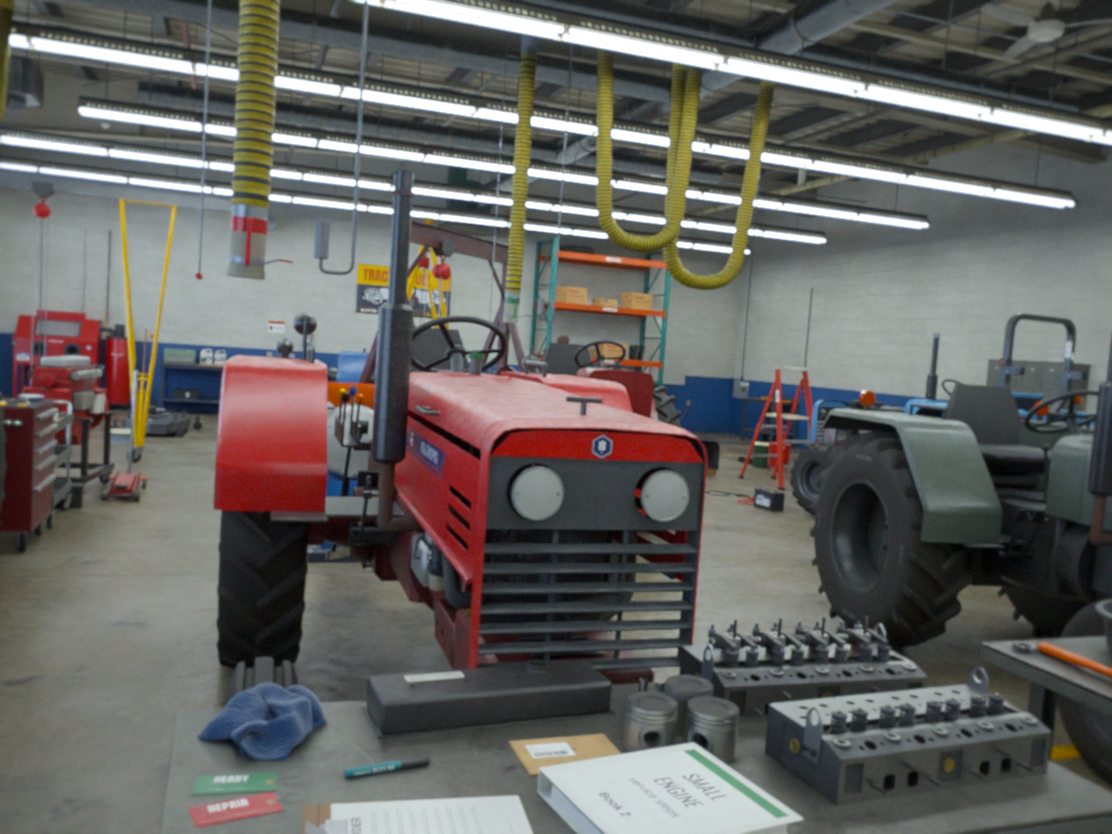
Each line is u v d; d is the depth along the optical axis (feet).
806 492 32.132
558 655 7.227
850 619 17.106
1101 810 4.963
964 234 45.406
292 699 5.316
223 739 5.086
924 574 15.345
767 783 5.008
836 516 17.994
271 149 10.309
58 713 11.705
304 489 11.736
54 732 11.163
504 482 6.563
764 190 55.908
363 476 11.326
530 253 59.977
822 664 6.198
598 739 5.395
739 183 55.311
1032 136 37.145
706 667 5.953
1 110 23.363
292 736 4.988
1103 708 6.867
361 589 18.439
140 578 18.130
